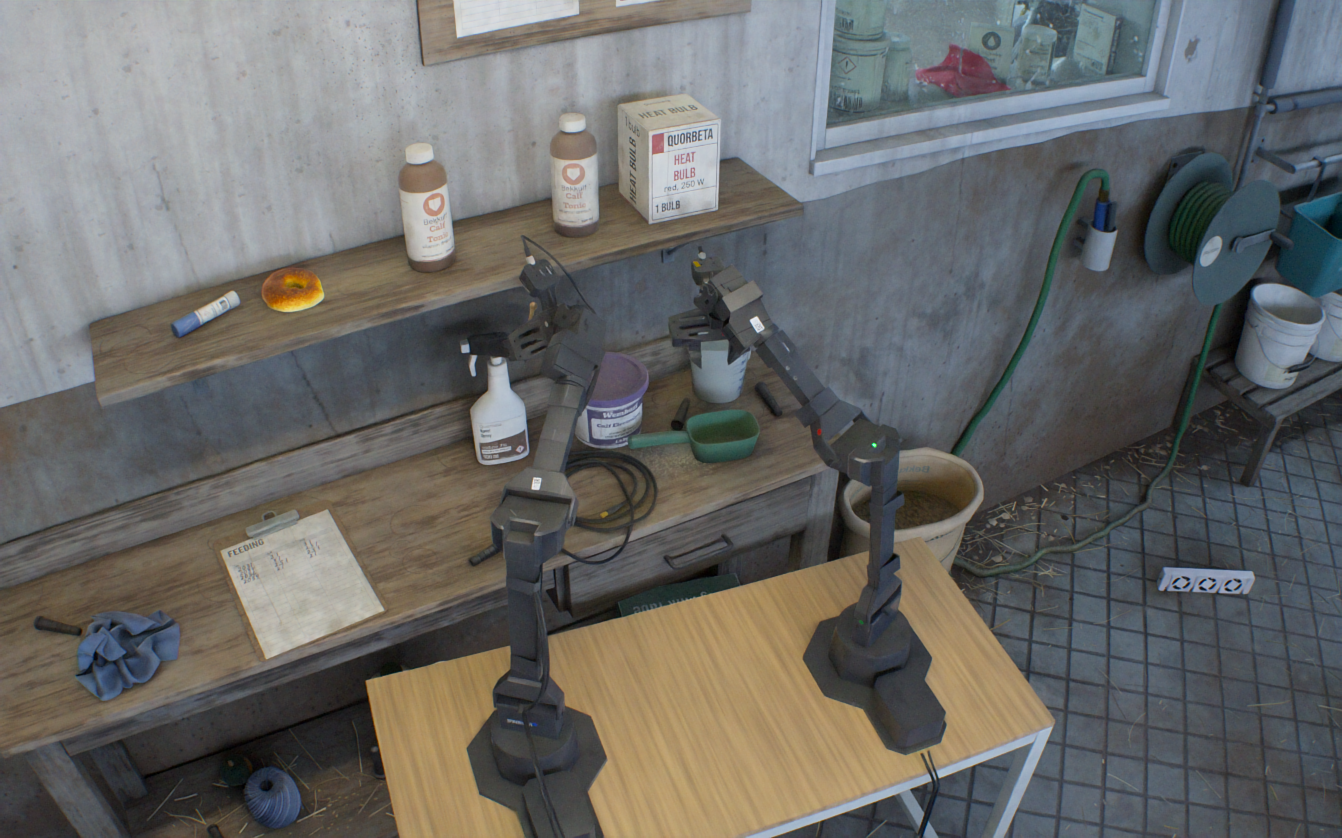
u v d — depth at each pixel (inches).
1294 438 138.62
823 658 71.00
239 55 58.32
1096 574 118.72
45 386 63.27
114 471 69.22
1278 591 116.23
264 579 70.13
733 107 77.75
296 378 72.76
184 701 64.55
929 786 97.44
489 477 78.89
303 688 89.67
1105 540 123.01
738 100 77.59
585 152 66.48
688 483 78.72
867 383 102.97
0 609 66.98
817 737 66.49
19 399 62.73
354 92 63.33
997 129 90.98
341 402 75.74
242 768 85.10
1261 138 113.34
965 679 70.01
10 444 63.93
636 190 71.95
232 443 72.97
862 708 68.15
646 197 70.68
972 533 123.88
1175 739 100.73
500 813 61.80
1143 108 99.00
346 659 69.55
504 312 78.38
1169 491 129.83
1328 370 131.23
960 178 93.27
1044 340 113.58
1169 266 112.99
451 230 66.19
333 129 64.05
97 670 62.35
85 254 60.09
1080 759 99.34
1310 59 110.07
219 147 60.91
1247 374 128.66
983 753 66.24
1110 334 119.61
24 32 50.92
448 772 63.91
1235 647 109.85
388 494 77.27
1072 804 95.39
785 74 78.19
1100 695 105.37
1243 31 101.22
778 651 71.91
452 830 60.75
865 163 85.99
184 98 58.07
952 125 90.80
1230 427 140.24
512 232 70.70
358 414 77.05
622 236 70.33
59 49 52.54
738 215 72.85
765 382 88.36
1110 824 93.49
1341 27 109.78
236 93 59.55
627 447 81.76
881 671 68.19
